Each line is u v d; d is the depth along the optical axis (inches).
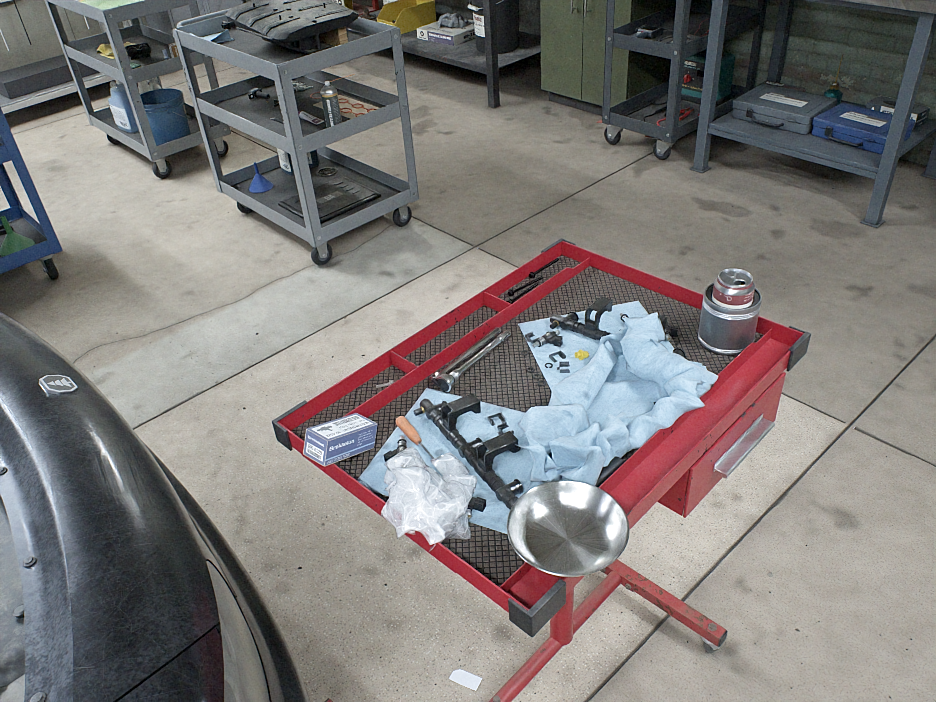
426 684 71.27
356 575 81.26
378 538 84.91
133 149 177.78
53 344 118.23
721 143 159.68
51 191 162.47
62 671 39.69
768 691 68.68
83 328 121.15
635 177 149.99
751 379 51.44
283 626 77.03
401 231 139.09
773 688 68.87
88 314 124.22
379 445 48.65
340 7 119.73
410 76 205.32
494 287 60.30
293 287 126.62
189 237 142.50
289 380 107.63
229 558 58.55
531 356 54.76
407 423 49.12
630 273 61.01
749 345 52.19
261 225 144.38
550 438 44.19
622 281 61.53
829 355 104.35
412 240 136.27
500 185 151.05
